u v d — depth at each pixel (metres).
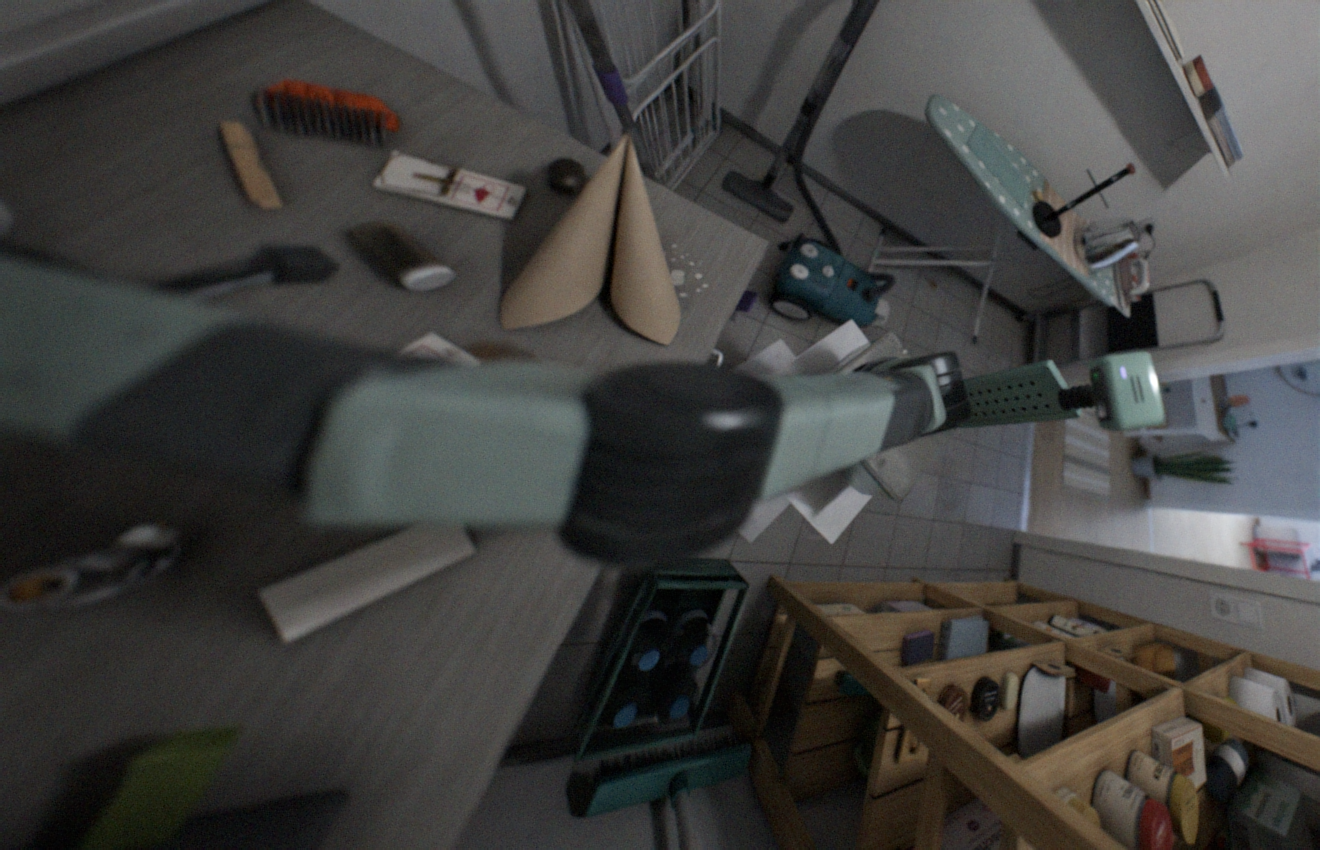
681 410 0.182
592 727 0.680
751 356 1.340
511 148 0.441
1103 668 0.907
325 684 0.282
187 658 0.250
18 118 0.254
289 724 0.268
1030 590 1.752
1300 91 1.100
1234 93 1.136
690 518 0.190
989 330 2.319
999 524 1.961
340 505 0.138
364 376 0.148
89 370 0.127
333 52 0.363
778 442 0.243
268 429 0.131
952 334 2.087
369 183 0.360
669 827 0.678
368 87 0.373
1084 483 2.605
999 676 0.824
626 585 0.968
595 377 0.207
